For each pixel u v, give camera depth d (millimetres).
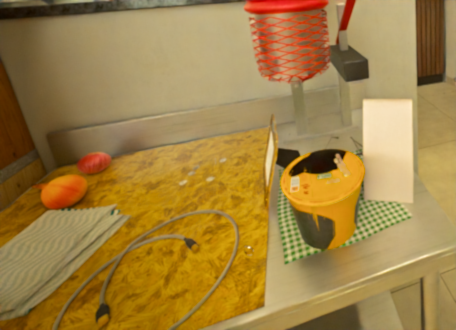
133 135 808
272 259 459
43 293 424
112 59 772
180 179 673
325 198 433
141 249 491
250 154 758
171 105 841
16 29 700
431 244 466
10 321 392
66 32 730
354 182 464
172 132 837
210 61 846
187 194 620
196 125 853
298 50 546
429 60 3282
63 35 730
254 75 893
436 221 510
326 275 427
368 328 847
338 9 702
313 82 954
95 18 742
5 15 677
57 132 757
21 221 575
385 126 555
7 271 457
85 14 734
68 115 770
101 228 536
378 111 558
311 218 440
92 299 413
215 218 548
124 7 742
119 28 762
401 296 1105
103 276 447
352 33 958
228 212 561
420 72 3281
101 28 750
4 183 668
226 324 372
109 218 560
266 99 898
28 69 724
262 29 526
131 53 782
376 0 957
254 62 884
